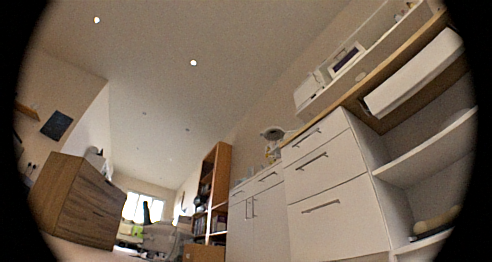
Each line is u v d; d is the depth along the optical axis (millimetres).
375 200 541
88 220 1182
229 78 2778
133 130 3839
